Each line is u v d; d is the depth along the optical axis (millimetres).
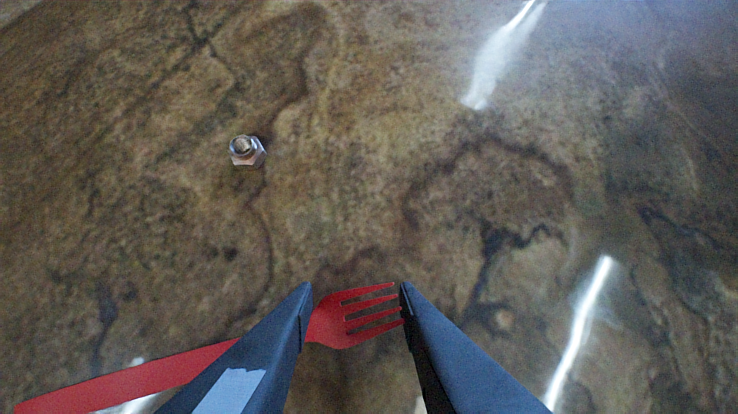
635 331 170
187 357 158
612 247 183
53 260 178
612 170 197
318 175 195
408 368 164
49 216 186
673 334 169
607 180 195
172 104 209
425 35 227
